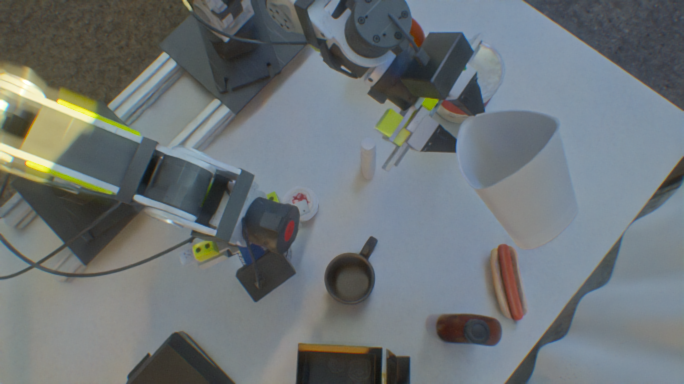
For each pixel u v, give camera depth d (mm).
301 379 744
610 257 1296
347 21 520
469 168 611
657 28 1769
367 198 913
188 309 881
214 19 810
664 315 566
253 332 864
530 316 842
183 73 1003
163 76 961
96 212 880
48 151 483
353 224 903
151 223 927
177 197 500
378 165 929
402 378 610
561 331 1174
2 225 944
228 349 859
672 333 534
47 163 480
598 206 883
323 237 900
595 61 956
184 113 981
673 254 674
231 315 874
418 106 577
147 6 1928
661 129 912
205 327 871
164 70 964
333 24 527
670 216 743
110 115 939
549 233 624
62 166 486
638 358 573
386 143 939
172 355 756
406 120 589
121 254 915
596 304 770
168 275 899
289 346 854
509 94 949
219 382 777
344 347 752
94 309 892
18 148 544
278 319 867
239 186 533
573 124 926
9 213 914
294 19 550
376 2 487
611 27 1782
